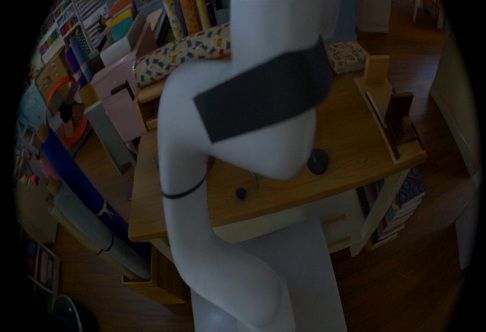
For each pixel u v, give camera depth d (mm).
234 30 152
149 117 759
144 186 631
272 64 144
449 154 1307
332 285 506
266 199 550
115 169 1826
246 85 158
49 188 415
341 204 1117
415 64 1895
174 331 1138
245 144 185
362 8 2042
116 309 1222
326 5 162
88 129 2267
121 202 1639
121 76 1189
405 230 1162
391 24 2352
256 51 145
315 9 133
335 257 1205
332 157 572
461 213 961
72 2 1775
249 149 185
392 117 554
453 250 962
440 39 2190
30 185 1277
